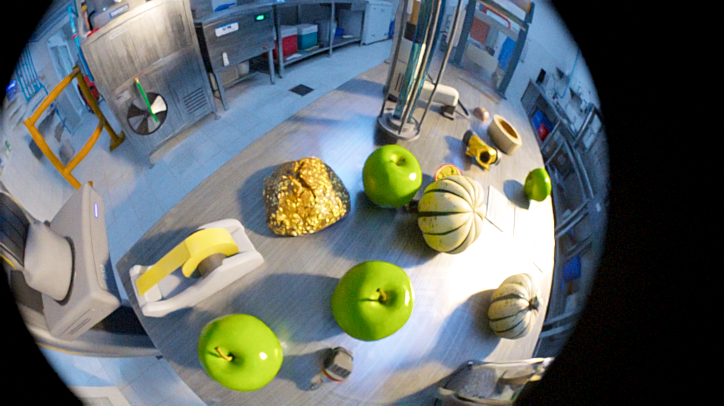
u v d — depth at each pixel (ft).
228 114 5.611
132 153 4.903
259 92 6.267
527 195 0.826
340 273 0.719
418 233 0.795
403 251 0.754
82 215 0.760
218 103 6.015
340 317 0.478
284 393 0.447
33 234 0.314
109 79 2.420
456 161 1.037
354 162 1.026
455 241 0.573
